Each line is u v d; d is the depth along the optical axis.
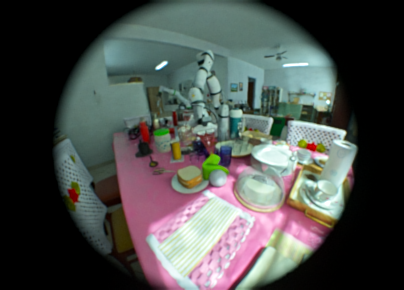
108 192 0.872
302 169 0.540
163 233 0.325
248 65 5.266
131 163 0.760
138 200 0.457
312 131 0.796
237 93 5.242
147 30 1.958
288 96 5.889
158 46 2.989
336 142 0.394
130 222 0.350
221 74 4.061
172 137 1.254
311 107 5.139
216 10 1.631
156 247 0.279
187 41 2.605
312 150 0.808
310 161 0.639
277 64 5.022
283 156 0.630
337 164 0.380
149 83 6.664
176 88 6.705
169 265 0.237
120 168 0.681
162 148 0.924
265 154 0.666
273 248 0.268
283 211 0.380
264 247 0.276
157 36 2.131
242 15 1.747
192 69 5.157
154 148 0.995
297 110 5.342
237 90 5.152
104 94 1.870
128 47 2.677
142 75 6.252
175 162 0.763
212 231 0.325
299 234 0.290
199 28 2.253
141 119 1.056
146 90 6.675
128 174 0.632
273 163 0.550
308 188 0.422
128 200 0.446
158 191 0.519
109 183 0.981
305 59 3.732
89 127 1.837
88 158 1.933
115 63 3.634
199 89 0.644
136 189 0.522
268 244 0.282
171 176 0.625
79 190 0.496
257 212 0.394
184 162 0.759
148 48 3.010
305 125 0.824
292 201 0.382
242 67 5.003
